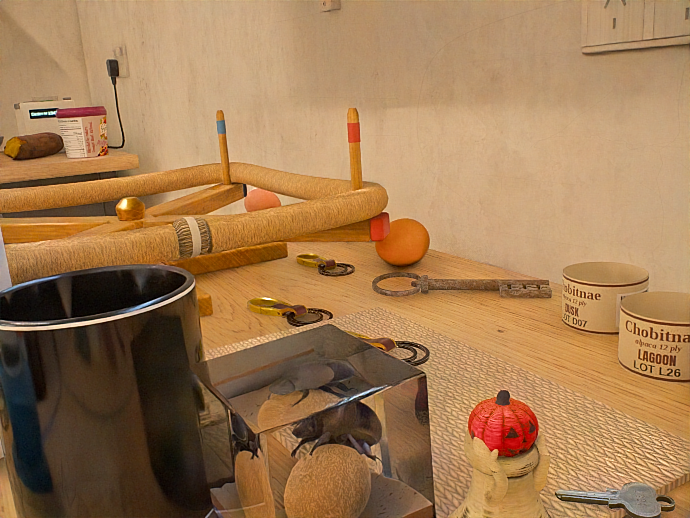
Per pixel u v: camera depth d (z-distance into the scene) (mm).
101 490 242
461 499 271
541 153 578
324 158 911
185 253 472
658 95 475
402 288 572
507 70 595
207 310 529
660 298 410
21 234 651
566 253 574
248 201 909
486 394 360
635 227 511
